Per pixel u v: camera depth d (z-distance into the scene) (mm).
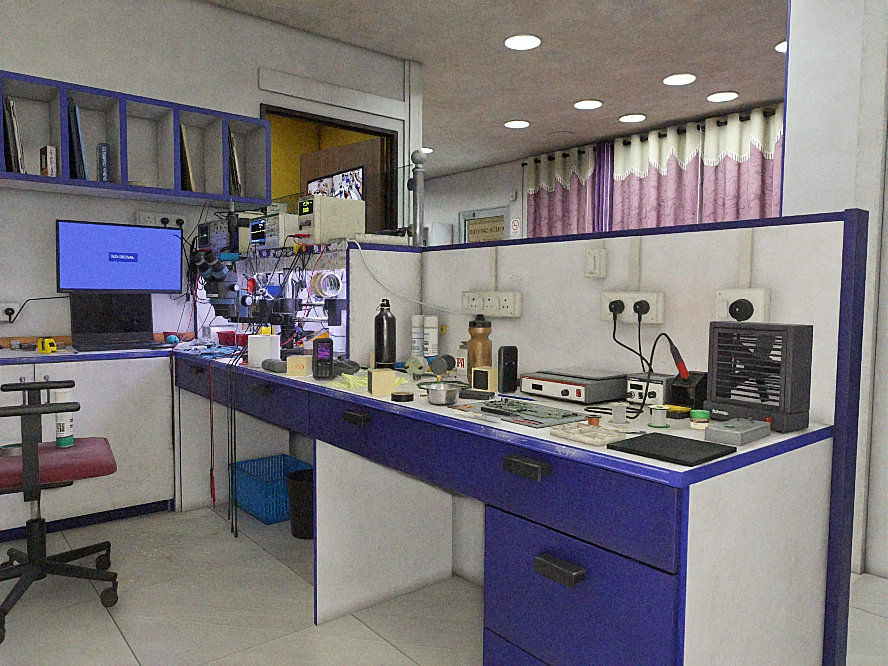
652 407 1326
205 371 2639
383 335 2171
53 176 2891
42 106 3034
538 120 5790
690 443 1141
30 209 3035
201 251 3301
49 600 2140
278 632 1953
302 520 2678
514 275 2082
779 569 1231
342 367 2013
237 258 2544
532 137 6417
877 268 2332
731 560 1105
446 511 2303
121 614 2051
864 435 2366
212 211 3574
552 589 1206
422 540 2240
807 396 1297
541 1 3443
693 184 5623
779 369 1317
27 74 2998
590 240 1843
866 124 2327
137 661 1795
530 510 1243
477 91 4980
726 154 5474
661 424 1321
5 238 2979
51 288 3107
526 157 7352
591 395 1565
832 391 1366
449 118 5752
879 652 1872
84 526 2814
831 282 1361
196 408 3027
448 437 1430
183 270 3493
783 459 1215
